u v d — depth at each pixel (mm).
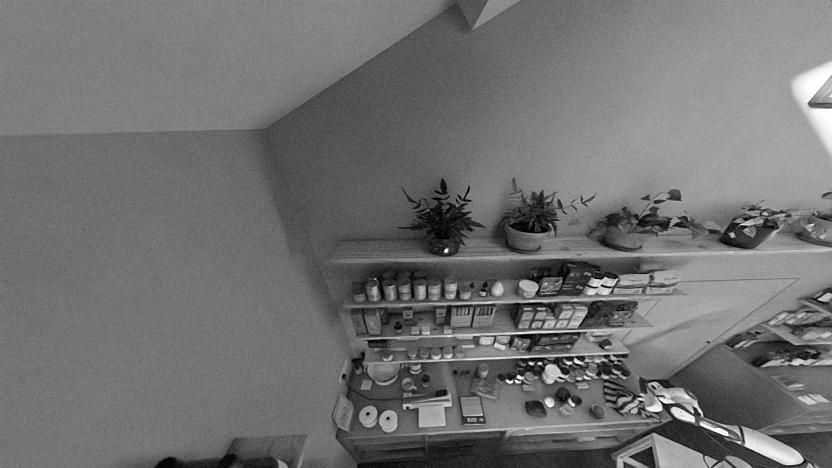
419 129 943
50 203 380
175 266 569
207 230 657
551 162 1053
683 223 1089
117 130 461
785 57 855
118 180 467
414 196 1122
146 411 502
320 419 1320
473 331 1519
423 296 1290
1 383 332
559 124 957
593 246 1196
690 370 2421
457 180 1083
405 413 1642
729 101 935
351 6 475
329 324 1481
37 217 367
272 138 936
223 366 697
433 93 870
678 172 1113
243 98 601
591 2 741
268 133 925
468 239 1262
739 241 1173
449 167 1044
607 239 1196
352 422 1583
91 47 287
